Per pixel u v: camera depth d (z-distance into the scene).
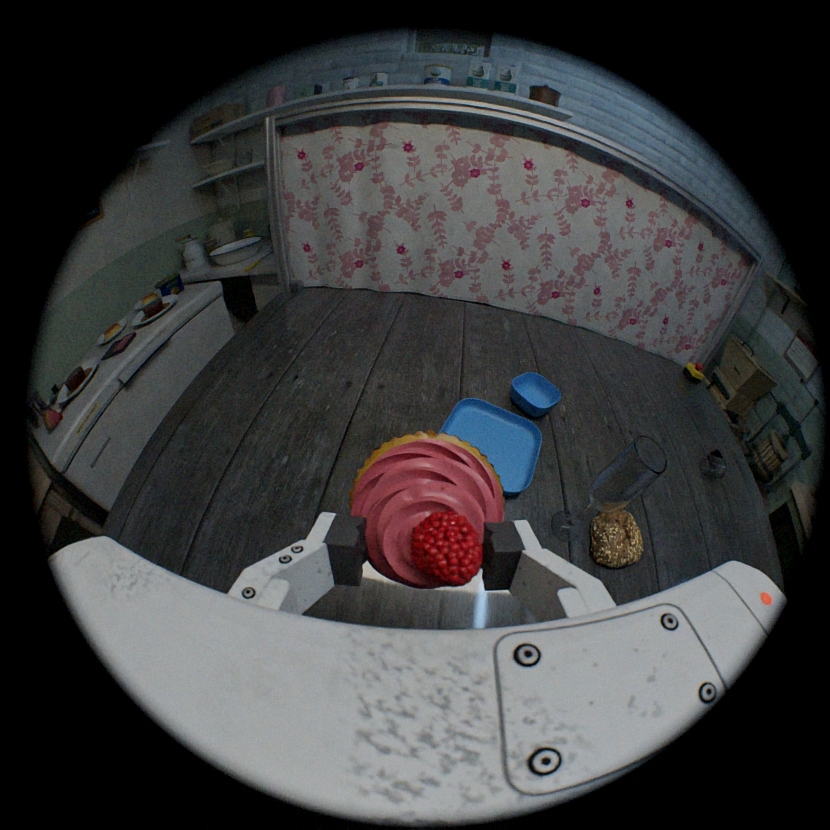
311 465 0.447
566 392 0.634
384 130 0.478
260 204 1.127
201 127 0.528
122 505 0.322
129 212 0.527
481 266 0.801
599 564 0.368
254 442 0.462
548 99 0.504
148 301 0.763
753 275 0.430
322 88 0.599
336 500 0.413
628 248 0.631
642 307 0.767
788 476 0.671
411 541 0.075
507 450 0.502
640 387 0.702
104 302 0.619
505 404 0.582
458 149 0.516
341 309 0.795
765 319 0.858
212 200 1.028
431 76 0.507
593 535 0.394
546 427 0.551
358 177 0.605
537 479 0.469
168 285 0.751
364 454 0.472
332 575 0.074
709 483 0.484
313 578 0.067
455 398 0.579
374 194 0.643
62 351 0.443
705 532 0.395
